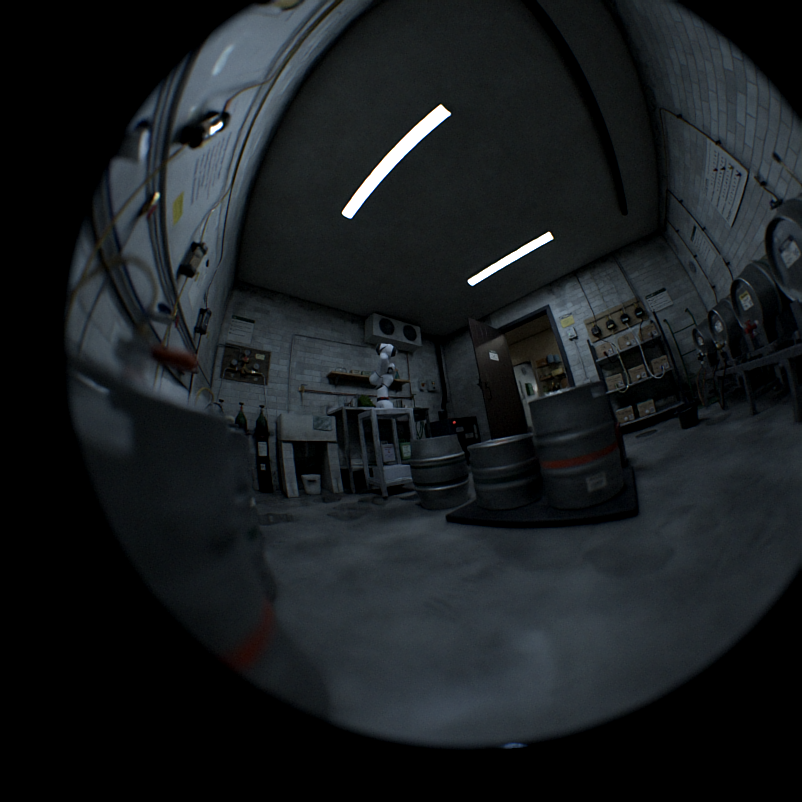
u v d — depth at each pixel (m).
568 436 0.838
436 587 0.425
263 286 2.132
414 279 2.834
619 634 0.109
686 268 2.021
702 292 1.815
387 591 0.391
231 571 0.068
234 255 1.400
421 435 3.333
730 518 0.202
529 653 0.138
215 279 1.042
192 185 0.266
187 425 0.104
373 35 0.381
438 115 1.038
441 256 2.543
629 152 1.319
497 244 2.502
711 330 1.138
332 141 1.047
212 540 0.072
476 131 1.243
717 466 0.484
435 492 1.257
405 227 2.047
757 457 0.304
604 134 1.140
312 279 2.344
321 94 0.670
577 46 0.479
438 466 1.313
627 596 0.203
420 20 0.344
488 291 3.397
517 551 0.589
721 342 1.024
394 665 0.111
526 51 0.600
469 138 1.297
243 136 0.423
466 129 1.219
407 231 2.100
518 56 0.646
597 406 0.856
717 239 1.087
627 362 2.506
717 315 0.993
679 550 0.246
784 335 0.339
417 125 1.103
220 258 1.009
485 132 1.257
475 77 0.816
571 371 2.984
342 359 2.851
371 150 1.229
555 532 0.658
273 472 1.610
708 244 1.271
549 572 0.416
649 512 0.509
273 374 2.022
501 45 0.568
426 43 0.526
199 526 0.065
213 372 1.399
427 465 1.319
